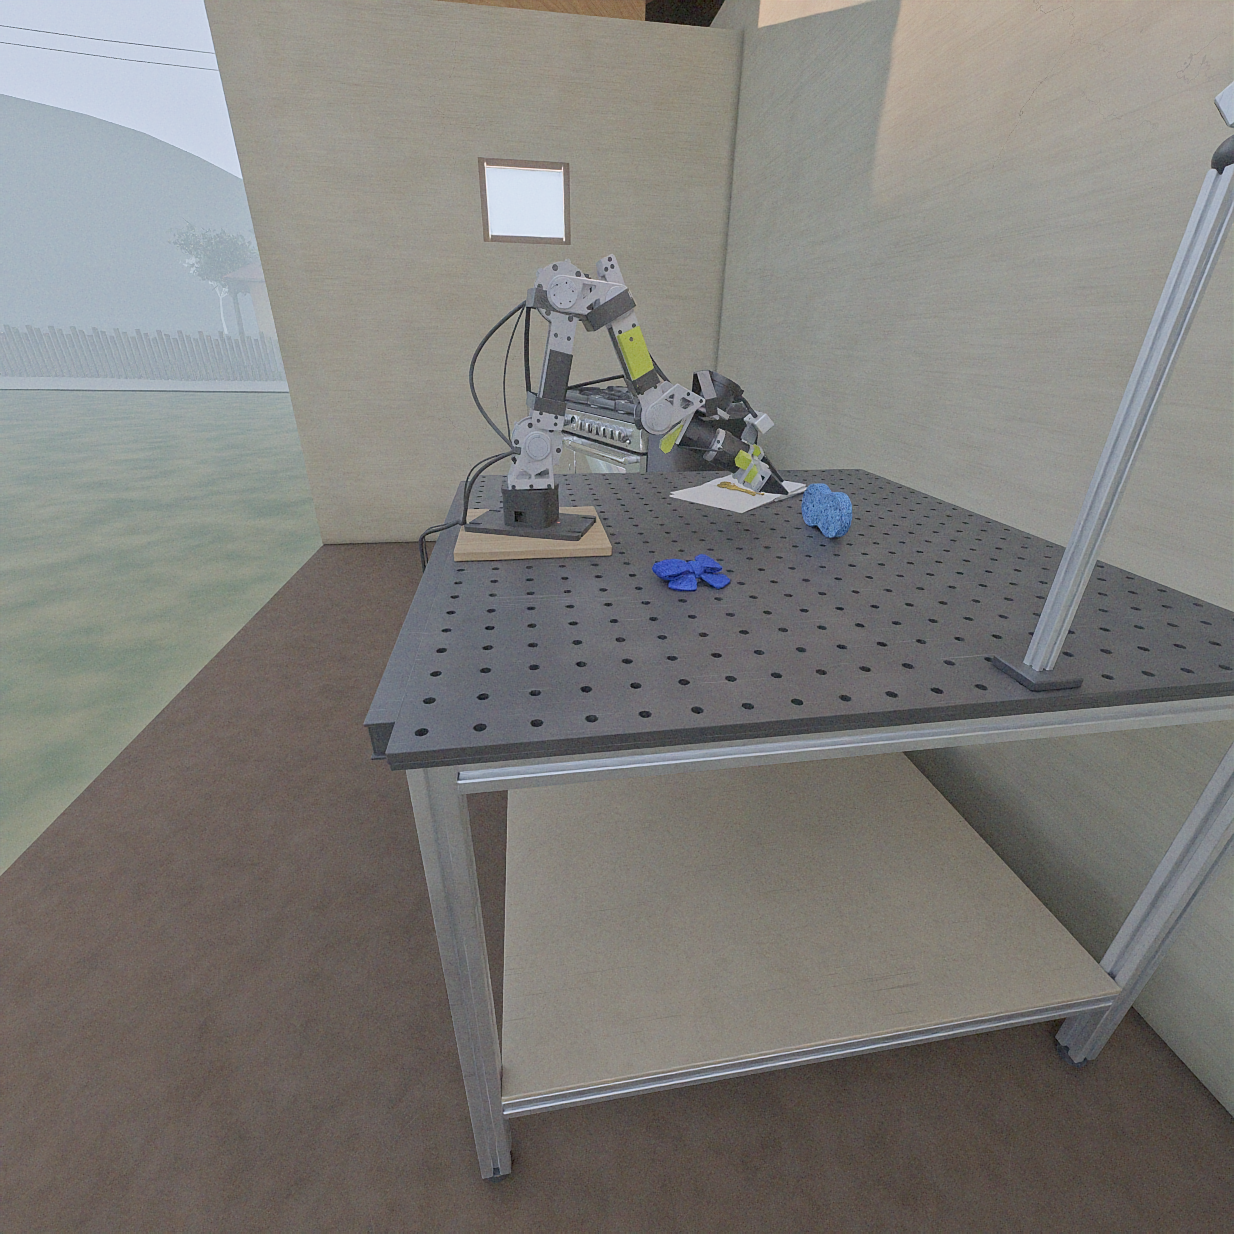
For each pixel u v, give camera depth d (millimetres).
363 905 1298
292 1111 952
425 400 3244
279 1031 1061
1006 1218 850
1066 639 711
